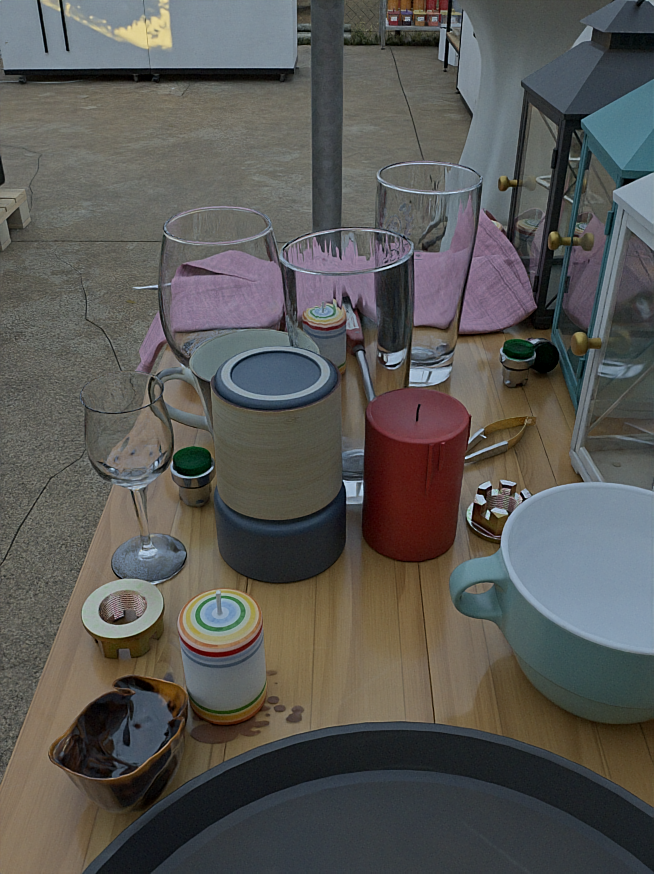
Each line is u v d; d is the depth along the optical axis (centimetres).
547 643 35.9
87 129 495.4
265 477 44.0
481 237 80.6
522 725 39.9
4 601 167.0
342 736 37.0
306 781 36.8
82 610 43.3
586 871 33.3
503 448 58.9
